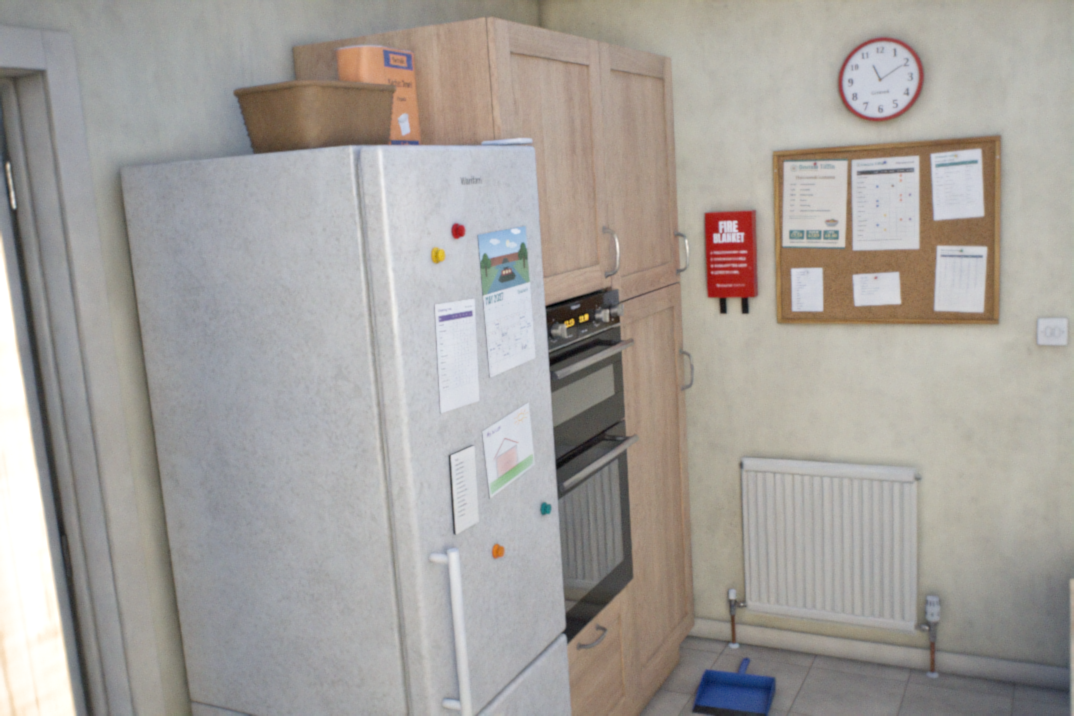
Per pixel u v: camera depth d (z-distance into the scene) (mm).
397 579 1956
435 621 1969
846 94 3328
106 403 2079
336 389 1923
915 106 3268
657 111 3278
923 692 3424
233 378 2036
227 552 2134
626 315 3059
